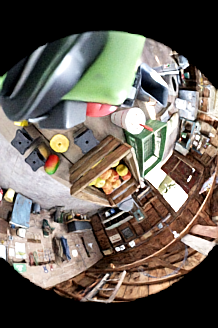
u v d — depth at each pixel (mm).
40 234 882
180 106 989
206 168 1236
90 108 92
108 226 2290
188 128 1644
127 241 1862
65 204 1821
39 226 1037
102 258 1498
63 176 372
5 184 609
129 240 1860
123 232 2194
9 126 98
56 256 667
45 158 207
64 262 636
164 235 1320
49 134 224
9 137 119
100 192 525
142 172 448
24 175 837
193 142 1684
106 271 624
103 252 1658
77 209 2265
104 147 292
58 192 1440
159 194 2366
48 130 213
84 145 218
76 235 1841
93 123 277
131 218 2335
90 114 107
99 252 1742
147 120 361
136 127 216
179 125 1905
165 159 3014
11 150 510
